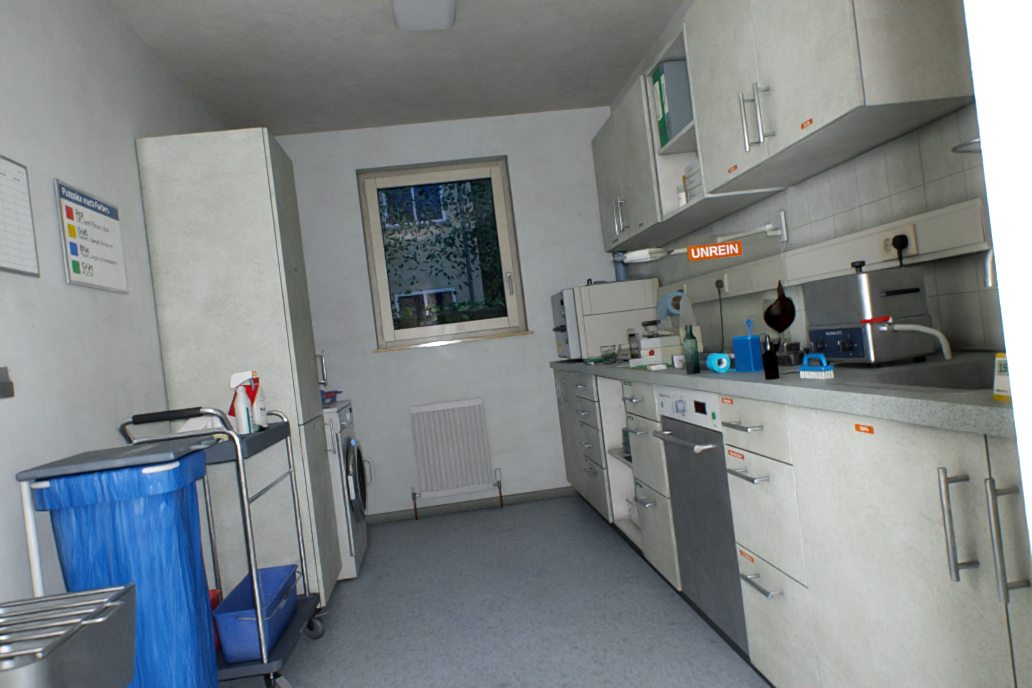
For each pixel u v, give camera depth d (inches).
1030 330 4.27
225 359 117.43
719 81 93.80
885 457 50.78
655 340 128.76
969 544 43.47
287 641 98.97
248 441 92.69
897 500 50.01
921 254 76.09
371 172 193.42
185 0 114.36
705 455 87.24
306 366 127.87
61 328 86.36
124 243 107.62
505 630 107.89
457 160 191.91
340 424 142.83
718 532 86.05
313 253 186.92
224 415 88.60
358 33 133.35
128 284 107.25
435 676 95.50
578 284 193.67
